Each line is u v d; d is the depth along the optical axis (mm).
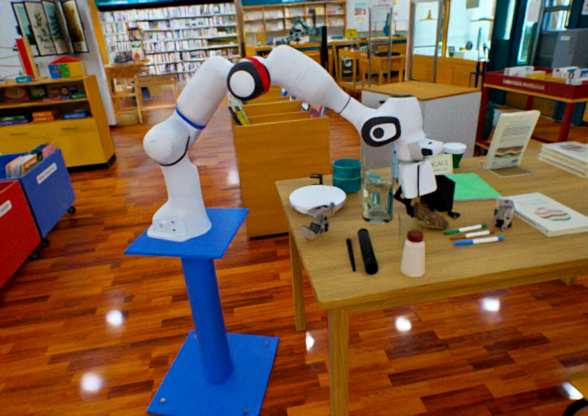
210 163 4331
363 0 11218
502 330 1779
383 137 1073
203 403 1526
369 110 1168
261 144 2428
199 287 1415
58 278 2431
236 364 1693
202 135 5528
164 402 1542
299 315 1824
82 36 5470
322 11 11150
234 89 1032
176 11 10366
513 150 1540
